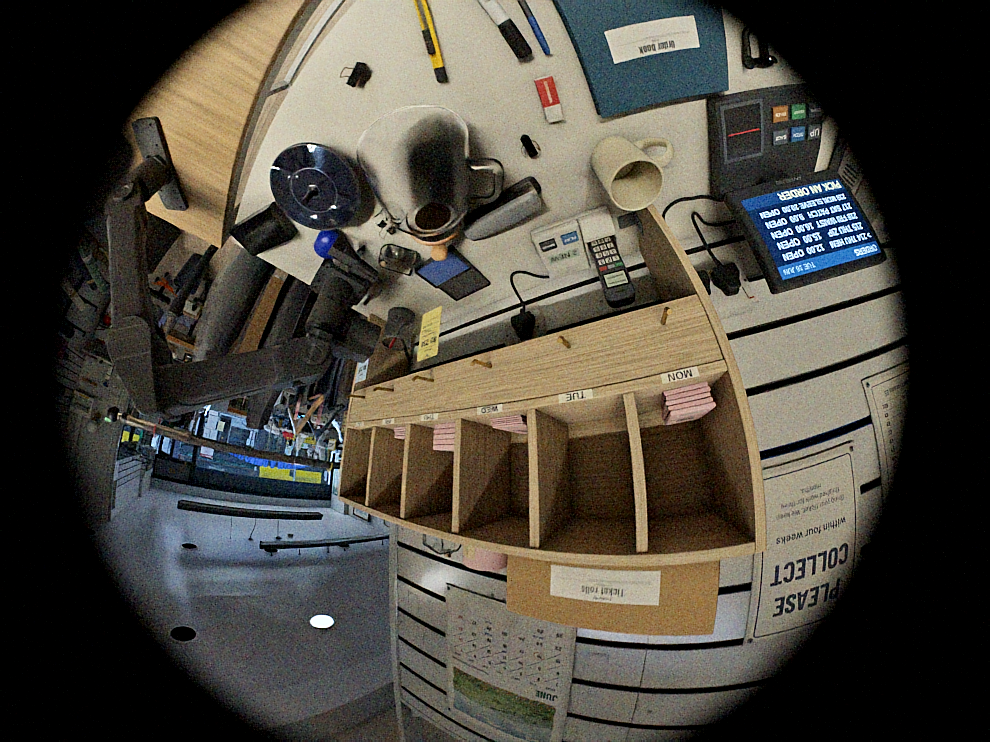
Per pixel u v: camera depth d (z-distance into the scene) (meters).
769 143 0.136
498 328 0.596
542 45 0.142
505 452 0.435
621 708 0.144
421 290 0.585
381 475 0.452
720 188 0.236
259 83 0.123
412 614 0.436
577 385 0.266
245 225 0.317
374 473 0.440
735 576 0.172
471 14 0.114
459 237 0.438
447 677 0.313
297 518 2.852
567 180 0.318
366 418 0.497
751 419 0.146
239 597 1.018
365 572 2.272
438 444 0.389
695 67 0.108
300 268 0.481
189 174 0.184
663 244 0.270
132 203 0.104
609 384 0.245
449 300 0.623
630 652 0.200
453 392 0.373
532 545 0.229
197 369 0.188
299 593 1.454
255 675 0.417
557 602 0.198
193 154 0.160
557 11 0.103
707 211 0.308
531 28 0.127
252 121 0.175
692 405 0.204
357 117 0.220
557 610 0.193
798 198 0.141
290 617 1.077
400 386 0.459
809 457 0.159
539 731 0.167
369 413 0.496
